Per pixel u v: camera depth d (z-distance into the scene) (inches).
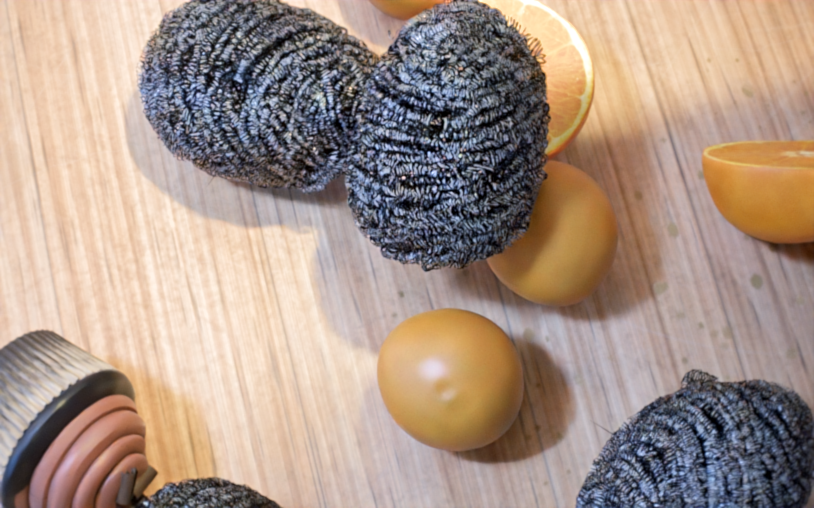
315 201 25.36
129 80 25.97
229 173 24.47
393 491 23.97
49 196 25.35
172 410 24.31
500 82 22.15
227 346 24.63
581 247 23.28
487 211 22.90
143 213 25.27
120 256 25.05
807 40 26.33
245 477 24.01
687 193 25.47
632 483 21.97
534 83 22.58
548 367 24.58
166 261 25.03
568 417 24.34
